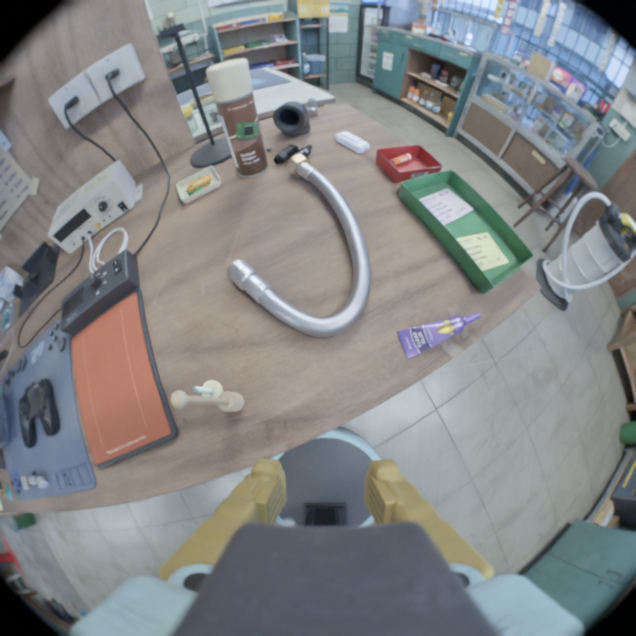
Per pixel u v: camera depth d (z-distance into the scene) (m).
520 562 0.558
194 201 0.337
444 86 1.359
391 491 0.092
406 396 0.941
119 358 0.238
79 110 0.163
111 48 0.111
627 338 0.766
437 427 0.890
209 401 0.171
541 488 0.725
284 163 0.364
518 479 0.766
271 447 0.218
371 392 0.237
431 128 1.721
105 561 0.534
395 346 0.253
